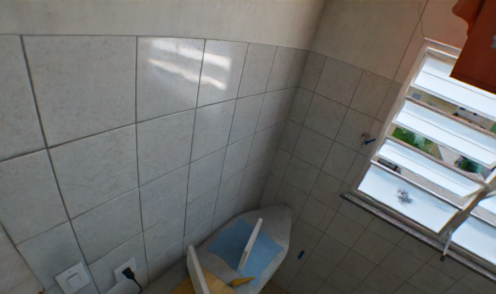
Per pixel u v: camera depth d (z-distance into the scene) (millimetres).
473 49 509
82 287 614
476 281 1022
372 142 1147
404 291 1288
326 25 1079
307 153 1386
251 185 1408
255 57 813
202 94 686
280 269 1869
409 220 1197
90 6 338
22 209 388
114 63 424
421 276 1196
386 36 947
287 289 1908
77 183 473
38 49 307
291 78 1152
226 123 869
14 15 265
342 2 997
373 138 1138
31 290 1395
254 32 740
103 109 451
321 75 1184
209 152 867
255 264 1125
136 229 717
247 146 1109
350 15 1000
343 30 1043
